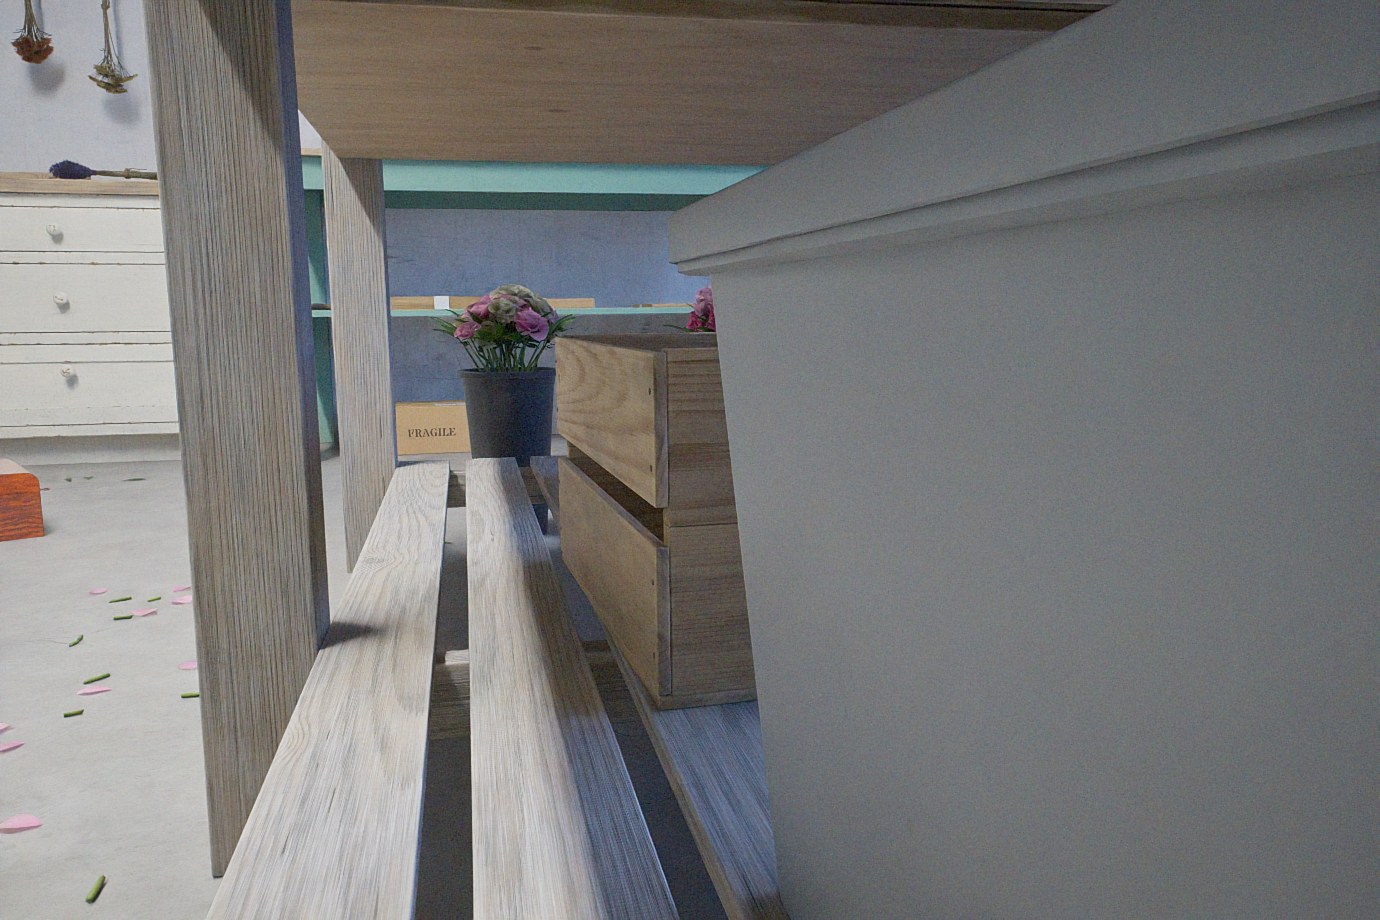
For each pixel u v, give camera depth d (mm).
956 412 243
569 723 702
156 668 1381
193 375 813
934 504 261
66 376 3152
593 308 3341
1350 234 132
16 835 948
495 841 548
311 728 700
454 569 1884
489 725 700
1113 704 196
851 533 324
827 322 321
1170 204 163
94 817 978
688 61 1100
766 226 312
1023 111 169
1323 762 147
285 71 824
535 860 529
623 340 1127
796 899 454
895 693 305
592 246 3859
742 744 665
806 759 409
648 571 728
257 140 800
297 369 828
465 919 804
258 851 543
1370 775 140
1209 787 172
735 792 600
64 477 3004
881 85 1232
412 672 805
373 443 1841
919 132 207
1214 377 158
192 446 820
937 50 1069
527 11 912
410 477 1748
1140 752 189
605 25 959
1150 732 185
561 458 1132
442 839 925
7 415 3162
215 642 843
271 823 572
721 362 462
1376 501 133
